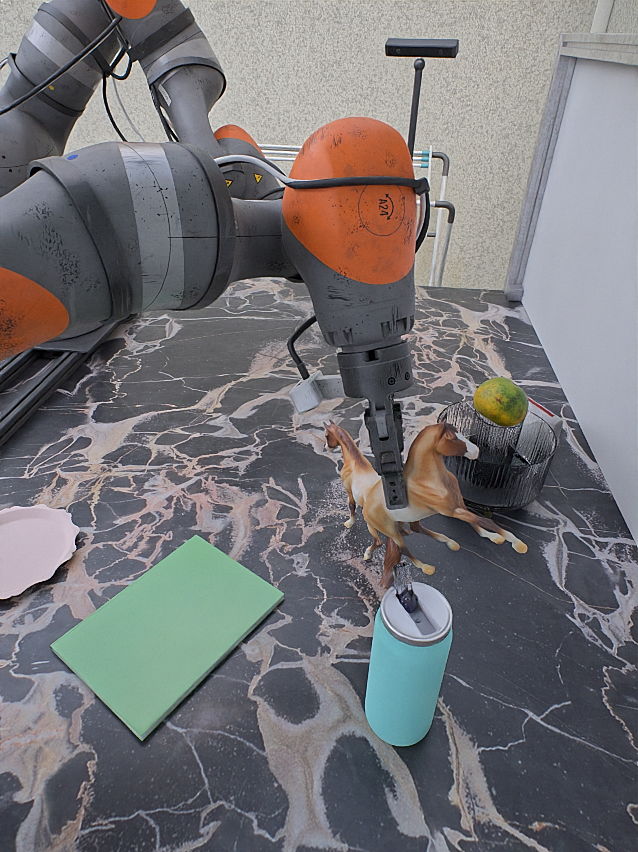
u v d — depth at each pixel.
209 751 0.590
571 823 0.545
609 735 0.613
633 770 0.585
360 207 0.498
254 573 0.782
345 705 0.632
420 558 0.810
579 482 0.956
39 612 0.726
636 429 0.868
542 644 0.700
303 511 0.885
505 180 2.210
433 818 0.545
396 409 0.584
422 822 0.542
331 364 1.281
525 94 2.048
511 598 0.756
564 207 1.302
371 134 0.498
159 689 0.633
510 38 1.967
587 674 0.669
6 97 1.121
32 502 0.892
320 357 1.308
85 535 0.836
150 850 0.521
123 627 0.697
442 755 0.591
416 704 0.546
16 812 0.545
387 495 0.578
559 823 0.545
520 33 1.956
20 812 0.545
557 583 0.778
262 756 0.587
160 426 1.068
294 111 2.188
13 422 1.034
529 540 0.843
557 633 0.714
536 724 0.620
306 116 2.191
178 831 0.533
